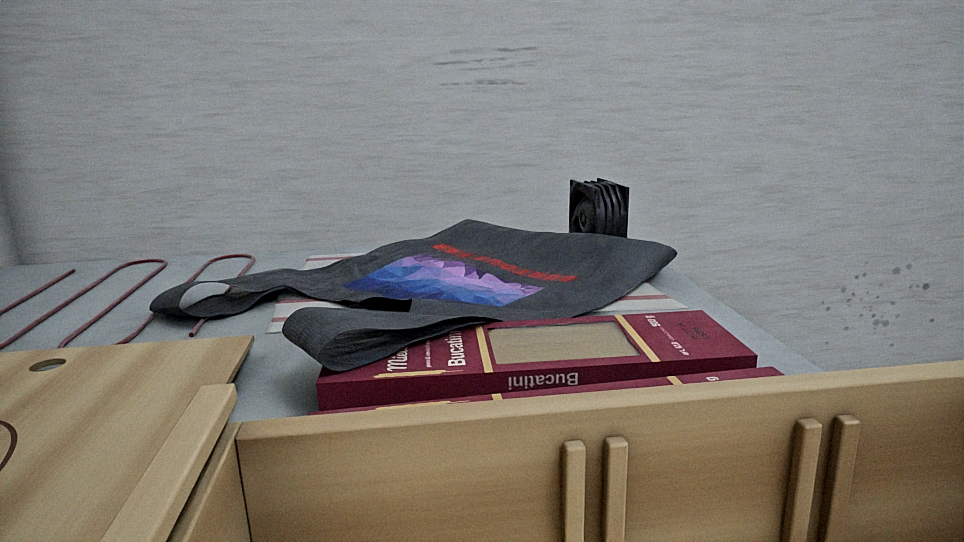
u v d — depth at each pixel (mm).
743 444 198
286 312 584
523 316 510
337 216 909
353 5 833
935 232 1033
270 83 848
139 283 676
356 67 855
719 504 203
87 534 273
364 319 418
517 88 888
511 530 196
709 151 948
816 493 207
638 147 933
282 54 840
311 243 915
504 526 196
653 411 190
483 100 887
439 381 388
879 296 1054
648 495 199
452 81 875
